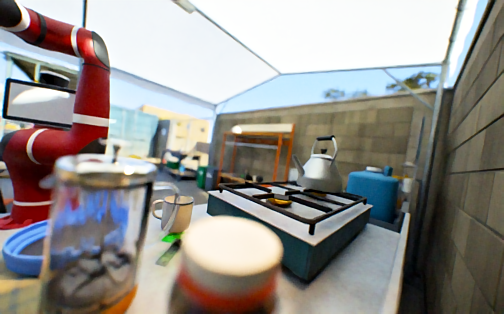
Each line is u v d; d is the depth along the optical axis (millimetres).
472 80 1140
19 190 636
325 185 663
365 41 1850
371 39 1799
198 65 3123
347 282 351
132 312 230
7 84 640
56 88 677
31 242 324
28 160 592
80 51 591
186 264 114
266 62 3042
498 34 784
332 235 388
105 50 633
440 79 1849
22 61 6287
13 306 216
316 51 2300
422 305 1433
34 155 582
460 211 907
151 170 219
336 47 2086
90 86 605
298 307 275
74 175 168
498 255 481
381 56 2072
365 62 2286
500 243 481
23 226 625
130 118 7987
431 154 1843
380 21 1536
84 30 590
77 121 609
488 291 501
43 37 545
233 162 4280
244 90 4141
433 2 1271
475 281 609
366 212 662
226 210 497
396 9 1385
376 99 2356
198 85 3878
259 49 2703
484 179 671
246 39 2484
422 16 1394
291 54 2560
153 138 8776
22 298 227
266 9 1723
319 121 2897
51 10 2167
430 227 1900
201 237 129
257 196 462
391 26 1563
